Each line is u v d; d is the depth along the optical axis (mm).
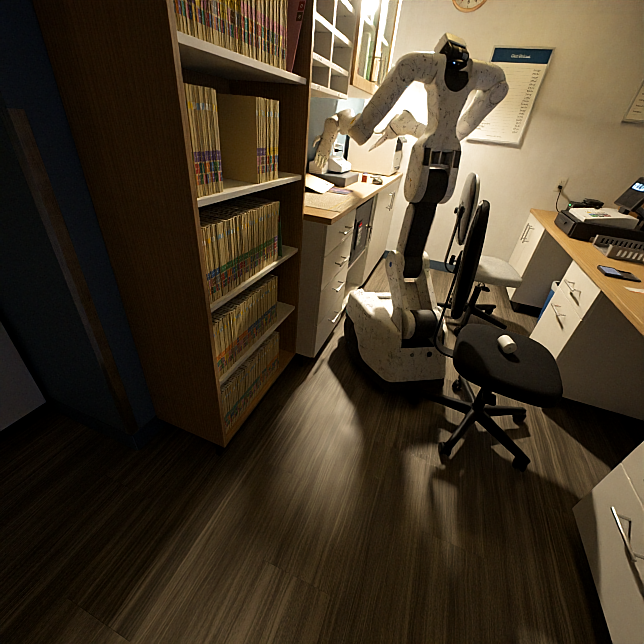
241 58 797
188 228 803
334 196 1773
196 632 889
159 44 607
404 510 1224
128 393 1202
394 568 1060
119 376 1138
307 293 1608
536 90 2443
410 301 1760
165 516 1133
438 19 2461
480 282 2153
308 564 1048
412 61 1240
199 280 879
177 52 614
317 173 2083
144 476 1248
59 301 980
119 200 843
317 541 1108
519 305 2692
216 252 941
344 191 1933
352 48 1486
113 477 1234
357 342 1851
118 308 1059
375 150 2657
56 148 773
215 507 1173
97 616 899
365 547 1105
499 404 1760
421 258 1708
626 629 846
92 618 894
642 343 1456
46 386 1369
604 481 1072
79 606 913
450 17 2431
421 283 1748
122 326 1094
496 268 2226
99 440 1362
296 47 1037
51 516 1101
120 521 1107
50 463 1259
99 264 955
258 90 1208
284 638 894
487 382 1219
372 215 2367
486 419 1496
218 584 983
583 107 2403
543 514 1258
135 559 1019
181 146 697
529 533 1193
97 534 1068
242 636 890
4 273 1022
